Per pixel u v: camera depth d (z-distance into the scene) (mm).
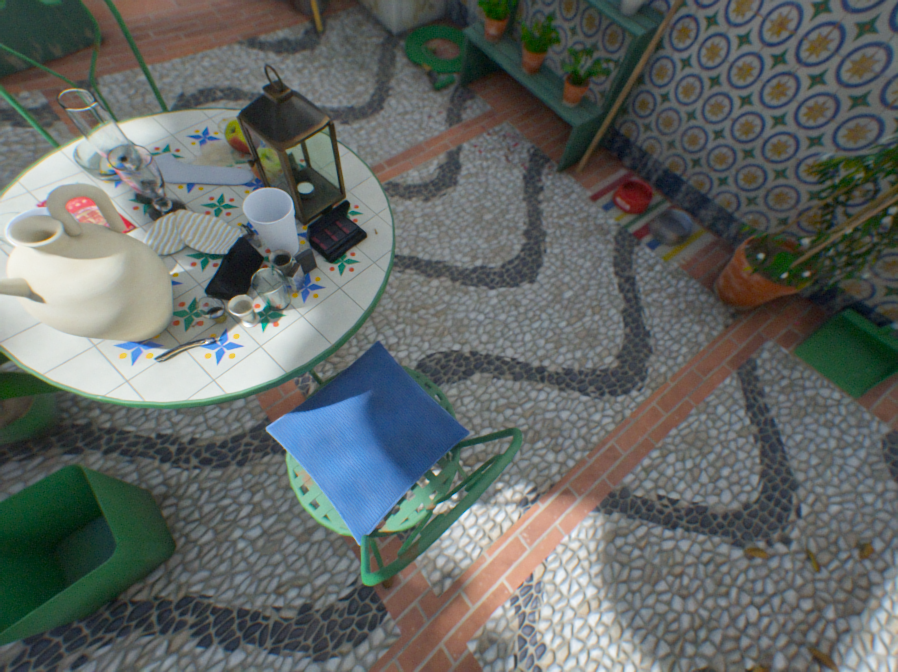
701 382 1723
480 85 2457
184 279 917
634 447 1578
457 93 2409
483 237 1966
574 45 2158
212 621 1251
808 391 1746
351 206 1050
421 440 1029
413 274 1839
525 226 2018
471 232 1973
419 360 1658
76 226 678
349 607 1285
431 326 1731
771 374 1767
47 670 1197
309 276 948
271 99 816
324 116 868
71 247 673
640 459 1560
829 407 1723
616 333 1793
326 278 950
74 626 1234
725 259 2023
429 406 1076
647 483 1524
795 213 1813
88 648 1216
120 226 730
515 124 2336
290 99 827
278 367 847
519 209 2063
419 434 1034
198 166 1053
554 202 2103
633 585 1379
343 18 2607
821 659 1352
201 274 926
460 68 2481
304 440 1010
